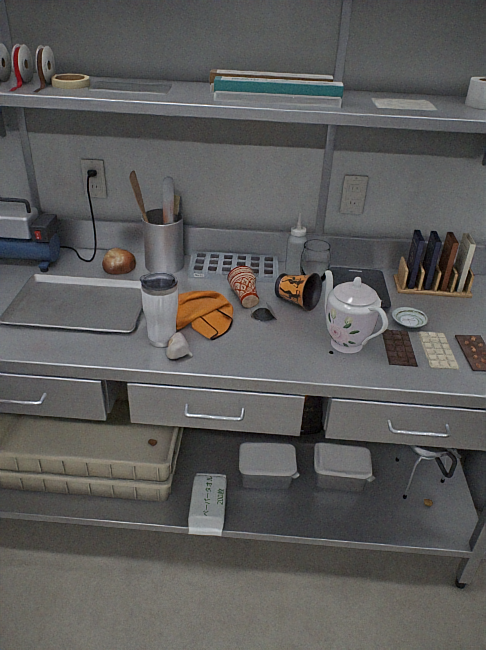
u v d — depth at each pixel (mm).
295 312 1607
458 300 1693
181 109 1380
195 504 1769
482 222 1759
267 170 1716
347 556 1934
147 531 1985
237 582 1842
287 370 1392
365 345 1489
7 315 1531
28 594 1784
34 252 1715
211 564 1891
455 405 1361
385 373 1396
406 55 1513
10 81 1497
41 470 1791
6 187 1809
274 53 1534
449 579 1878
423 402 1363
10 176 1787
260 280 1748
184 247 1849
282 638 1701
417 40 1491
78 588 1806
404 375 1392
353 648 1684
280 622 1740
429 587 1852
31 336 1468
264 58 1542
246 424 1444
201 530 1732
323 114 1362
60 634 1687
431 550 1744
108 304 1603
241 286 1608
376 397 1365
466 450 2303
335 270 1780
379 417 1398
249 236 1810
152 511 1816
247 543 1961
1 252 1725
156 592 1804
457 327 1574
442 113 1385
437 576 1885
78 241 1865
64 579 1829
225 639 1692
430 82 1546
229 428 1456
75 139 1706
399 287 1720
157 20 1509
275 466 1866
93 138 1700
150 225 1670
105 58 1572
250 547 1948
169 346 1394
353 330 1388
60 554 1901
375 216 1773
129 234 1837
